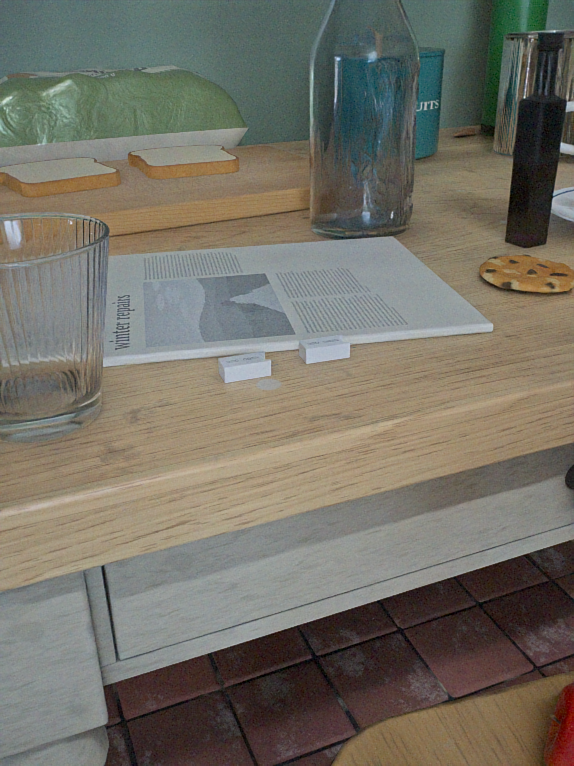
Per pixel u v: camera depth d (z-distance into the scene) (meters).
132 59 1.015
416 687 1.167
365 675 1.190
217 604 0.417
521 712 0.578
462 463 0.391
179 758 1.065
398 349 0.439
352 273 0.546
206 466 0.333
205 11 1.025
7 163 0.855
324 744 1.084
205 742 1.087
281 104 1.115
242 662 1.218
